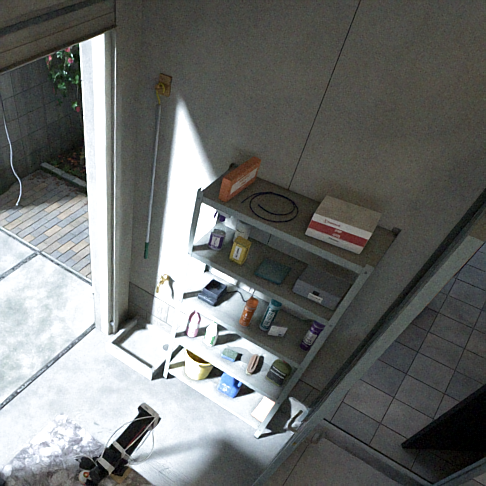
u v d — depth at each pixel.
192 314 2.585
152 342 3.291
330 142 1.680
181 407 3.000
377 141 1.576
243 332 2.280
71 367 3.192
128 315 3.468
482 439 2.676
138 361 3.106
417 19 1.303
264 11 1.542
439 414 2.993
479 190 1.475
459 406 2.364
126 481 1.854
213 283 2.451
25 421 2.919
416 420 2.962
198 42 1.757
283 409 2.955
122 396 3.047
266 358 2.638
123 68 1.920
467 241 0.883
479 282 3.795
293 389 2.754
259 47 1.626
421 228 1.669
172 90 1.967
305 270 1.949
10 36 1.371
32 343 3.323
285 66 1.611
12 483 1.843
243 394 2.914
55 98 4.457
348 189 1.750
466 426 2.554
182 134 2.081
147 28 1.856
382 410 3.006
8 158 4.406
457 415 2.428
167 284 2.899
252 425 2.797
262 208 1.816
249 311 2.202
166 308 3.073
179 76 1.902
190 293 2.448
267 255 2.124
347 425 2.933
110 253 2.711
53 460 1.907
